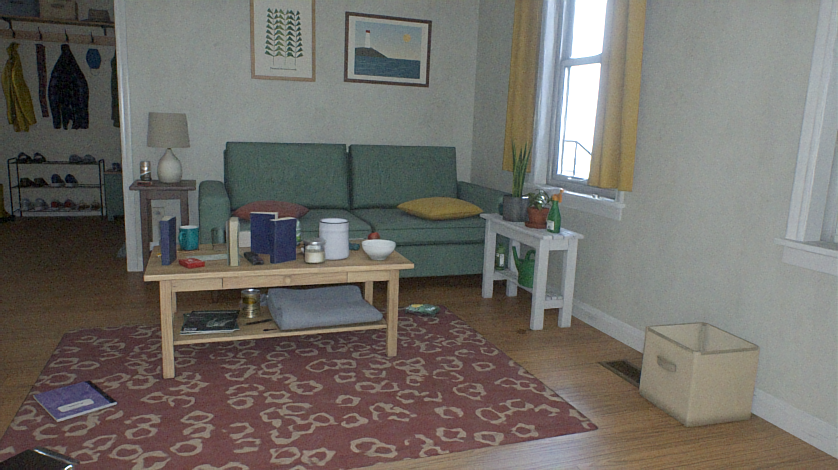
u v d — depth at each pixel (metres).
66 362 2.497
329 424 2.071
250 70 3.987
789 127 2.127
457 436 2.025
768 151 2.208
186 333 2.463
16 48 5.435
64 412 2.062
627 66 2.714
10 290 3.455
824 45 1.990
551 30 3.595
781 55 2.148
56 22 5.509
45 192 5.832
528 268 3.268
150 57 3.780
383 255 2.596
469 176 4.647
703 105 2.486
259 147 3.841
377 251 2.574
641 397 2.382
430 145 4.496
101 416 2.068
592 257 3.221
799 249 2.056
